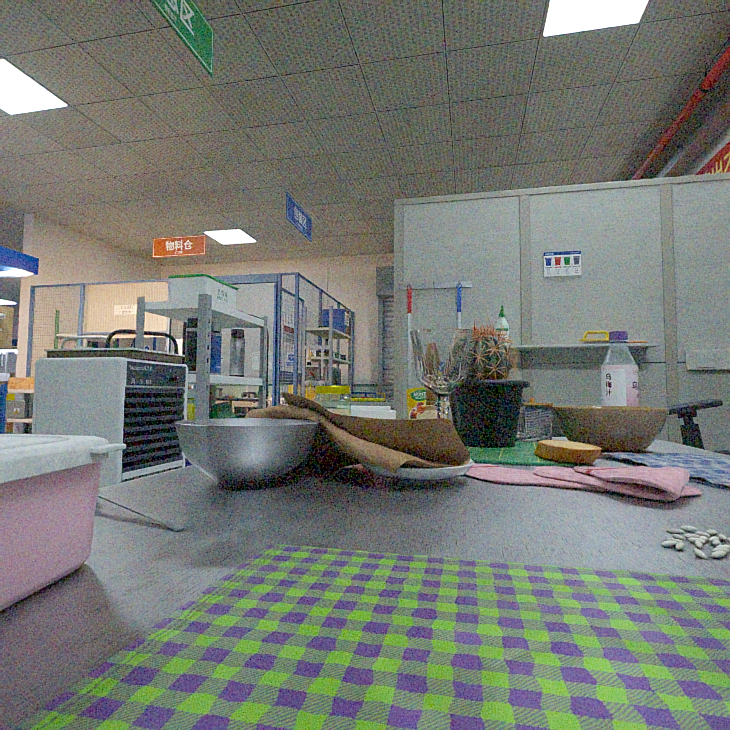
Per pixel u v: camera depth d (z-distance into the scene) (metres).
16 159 4.904
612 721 0.132
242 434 0.421
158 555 0.265
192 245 5.704
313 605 0.202
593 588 0.222
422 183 5.388
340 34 3.167
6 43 3.272
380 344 7.905
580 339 2.770
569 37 3.178
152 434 1.538
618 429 0.743
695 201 2.799
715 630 0.183
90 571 0.241
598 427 0.755
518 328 2.969
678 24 3.060
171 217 6.490
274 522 0.335
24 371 6.240
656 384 2.781
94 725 0.128
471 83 3.654
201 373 1.810
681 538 0.297
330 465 0.581
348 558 0.261
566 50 3.298
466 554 0.271
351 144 4.559
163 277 8.974
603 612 0.198
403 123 4.200
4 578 0.192
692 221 2.796
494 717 0.133
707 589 0.222
